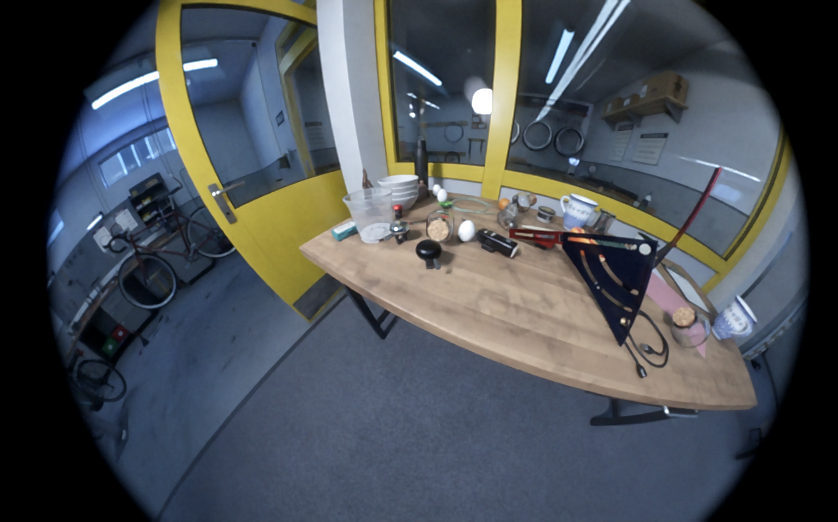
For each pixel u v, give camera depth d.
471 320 0.217
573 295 0.237
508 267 0.305
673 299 0.172
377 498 0.275
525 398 0.611
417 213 0.529
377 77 0.532
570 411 0.497
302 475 0.283
